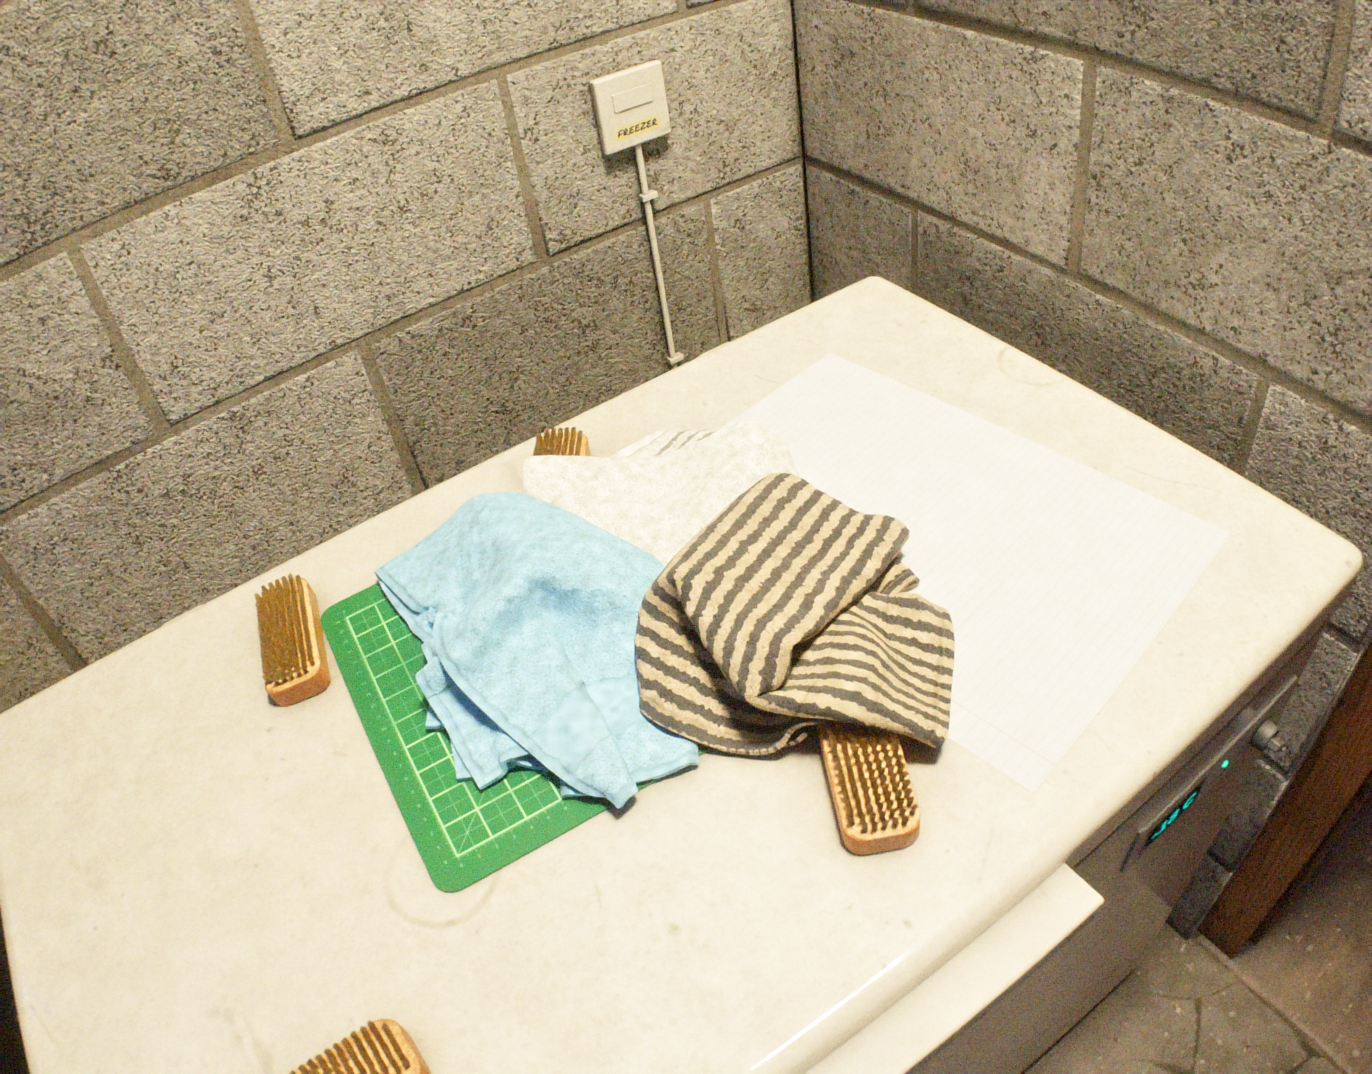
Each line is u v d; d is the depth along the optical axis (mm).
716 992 513
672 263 1184
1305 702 898
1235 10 645
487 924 559
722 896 557
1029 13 812
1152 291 852
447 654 653
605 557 697
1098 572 707
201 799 648
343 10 815
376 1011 521
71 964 551
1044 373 898
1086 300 928
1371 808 1348
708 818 599
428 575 759
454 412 1116
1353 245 656
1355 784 909
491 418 1150
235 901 583
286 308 936
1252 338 779
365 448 1073
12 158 711
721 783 617
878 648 637
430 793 632
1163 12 699
